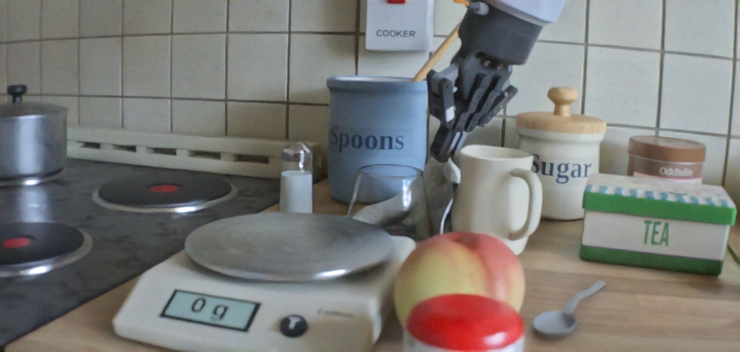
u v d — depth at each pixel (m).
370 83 0.729
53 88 1.061
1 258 0.503
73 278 0.495
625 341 0.412
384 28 0.834
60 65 1.047
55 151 0.866
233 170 0.934
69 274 0.503
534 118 0.718
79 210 0.706
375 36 0.839
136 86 1.004
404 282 0.394
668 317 0.450
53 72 1.055
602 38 0.789
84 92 1.040
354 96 0.743
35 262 0.505
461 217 0.596
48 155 0.852
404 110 0.747
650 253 0.558
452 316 0.311
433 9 0.840
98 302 0.448
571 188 0.714
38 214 0.678
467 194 0.592
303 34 0.906
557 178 0.714
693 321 0.440
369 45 0.844
